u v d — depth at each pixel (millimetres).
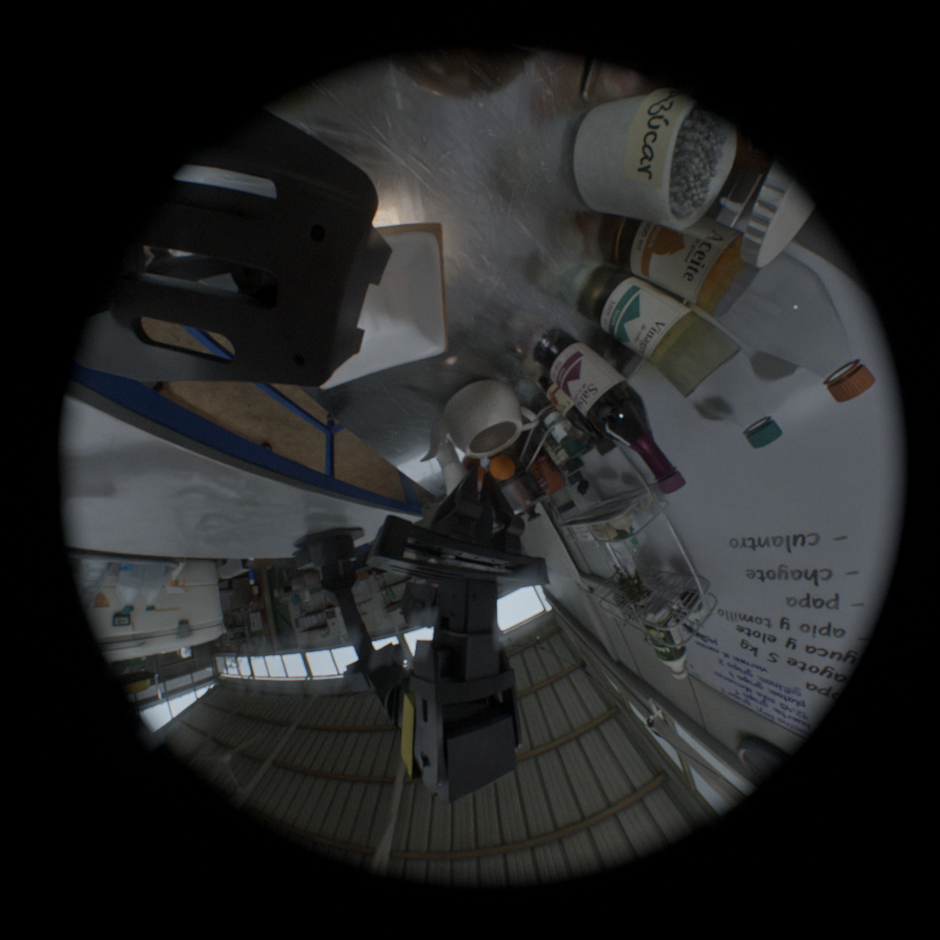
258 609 2170
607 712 834
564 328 206
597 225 88
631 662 592
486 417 204
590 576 816
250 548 247
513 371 249
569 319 194
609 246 109
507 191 61
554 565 1274
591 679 1300
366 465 1603
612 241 103
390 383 181
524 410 286
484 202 66
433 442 220
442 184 50
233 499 136
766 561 99
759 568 108
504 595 2508
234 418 570
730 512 156
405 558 77
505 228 87
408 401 217
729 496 155
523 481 658
